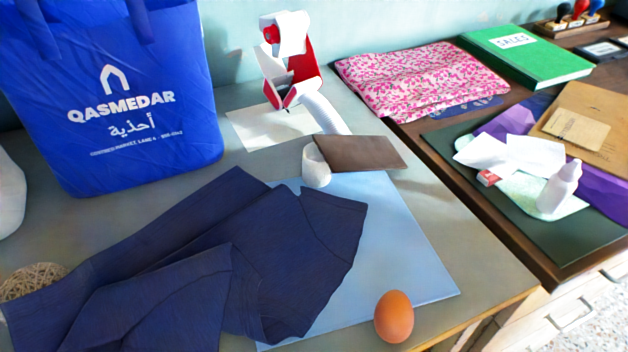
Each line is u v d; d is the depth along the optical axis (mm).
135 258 474
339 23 802
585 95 761
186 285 420
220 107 721
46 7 463
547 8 1052
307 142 652
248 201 541
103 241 496
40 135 464
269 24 619
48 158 489
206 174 590
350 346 408
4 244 489
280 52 621
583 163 618
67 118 458
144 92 480
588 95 761
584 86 791
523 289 462
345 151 549
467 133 675
